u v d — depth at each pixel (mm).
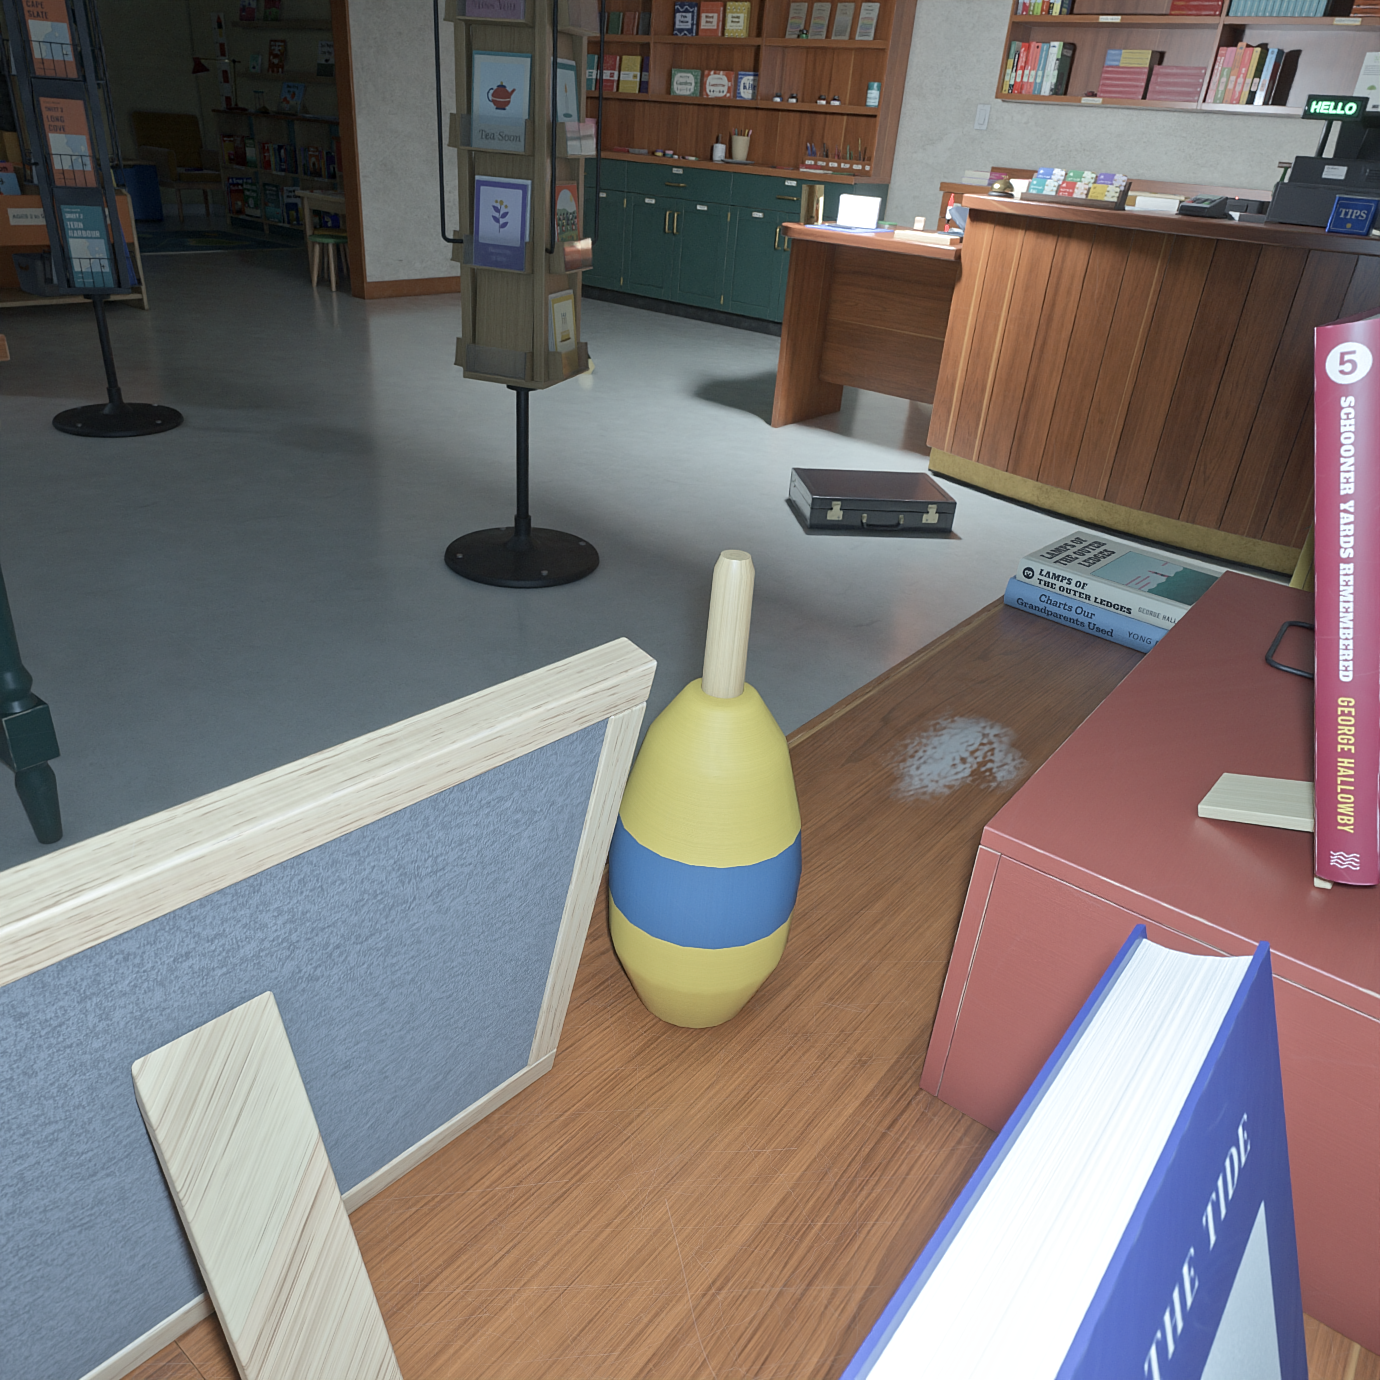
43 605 2361
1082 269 3157
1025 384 3396
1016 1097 585
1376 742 440
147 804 1736
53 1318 396
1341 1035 462
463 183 2320
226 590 2501
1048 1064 259
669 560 2881
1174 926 493
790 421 4328
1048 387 3337
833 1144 588
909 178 5769
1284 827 532
